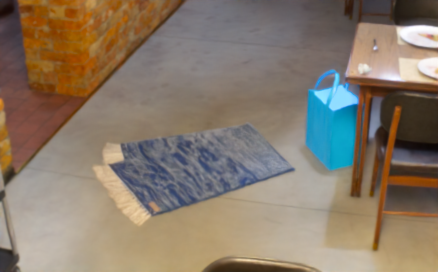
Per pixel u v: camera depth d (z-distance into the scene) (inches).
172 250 126.58
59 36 179.99
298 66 208.01
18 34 231.09
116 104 182.61
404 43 145.78
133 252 125.57
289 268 73.46
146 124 172.58
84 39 181.66
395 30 153.15
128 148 160.98
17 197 140.57
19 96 186.00
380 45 144.46
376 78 128.75
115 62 204.36
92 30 185.77
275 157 158.08
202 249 127.13
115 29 202.04
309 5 262.44
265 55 215.65
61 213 136.08
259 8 258.18
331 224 135.03
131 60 210.61
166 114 177.84
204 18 247.05
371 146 163.94
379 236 131.32
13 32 232.85
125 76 199.50
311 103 158.25
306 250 127.35
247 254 126.05
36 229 130.62
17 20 244.48
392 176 122.91
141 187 145.44
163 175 150.09
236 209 139.48
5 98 184.60
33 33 181.20
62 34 179.58
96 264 121.80
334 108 162.66
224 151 160.19
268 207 140.32
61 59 182.68
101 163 154.70
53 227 131.55
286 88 193.52
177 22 242.87
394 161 123.14
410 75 130.23
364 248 127.87
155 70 203.80
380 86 132.53
